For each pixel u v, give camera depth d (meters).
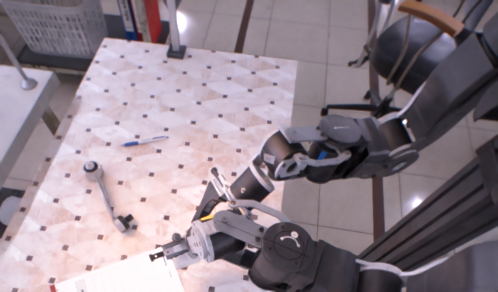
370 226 1.501
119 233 0.663
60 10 1.444
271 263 0.283
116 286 0.610
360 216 1.523
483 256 0.224
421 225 0.377
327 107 1.708
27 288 0.614
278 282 0.332
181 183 0.716
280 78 0.857
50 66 1.674
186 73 0.865
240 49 2.025
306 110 1.808
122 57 0.891
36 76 0.764
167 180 0.719
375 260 0.486
